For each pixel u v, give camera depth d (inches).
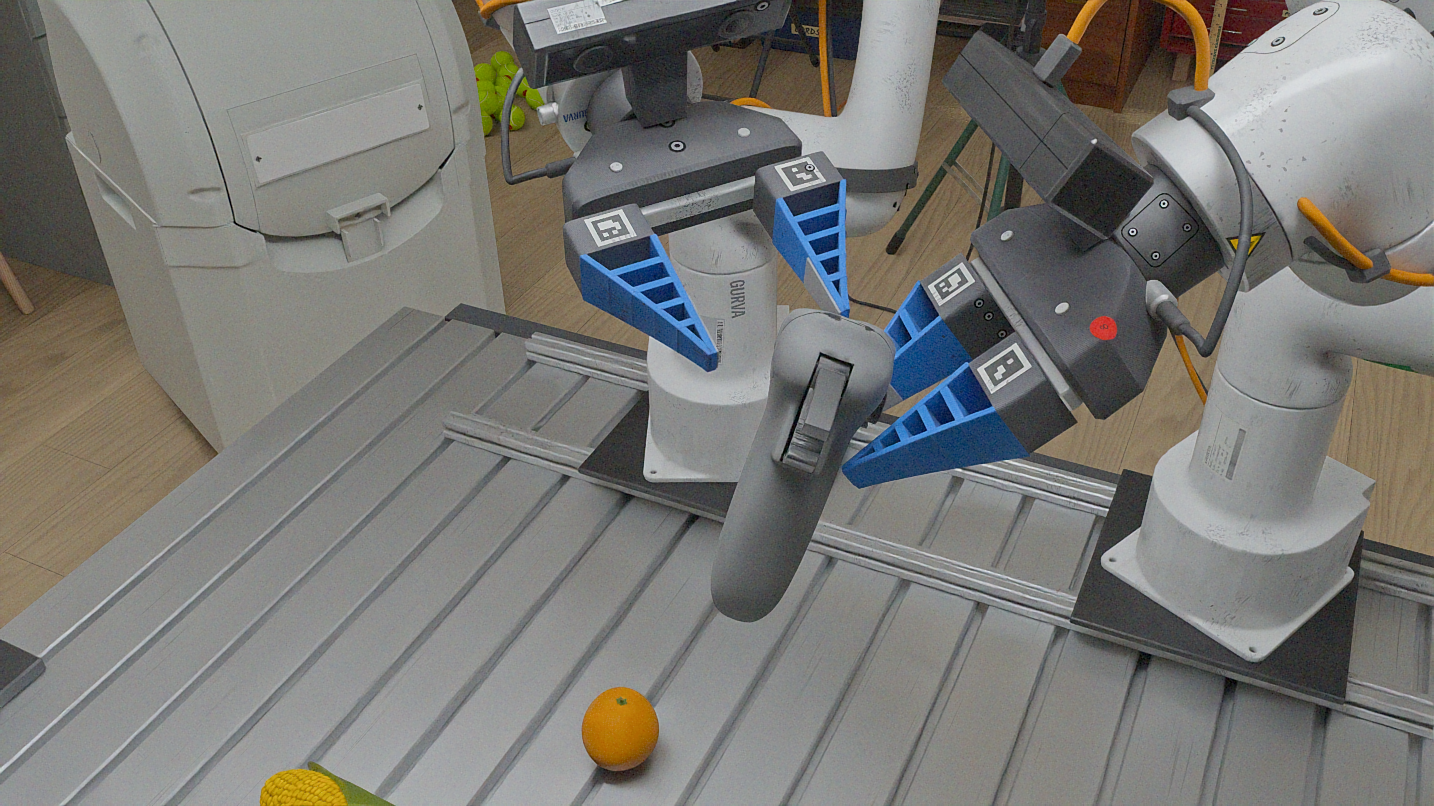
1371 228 18.78
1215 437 31.95
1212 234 18.86
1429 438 88.01
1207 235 18.87
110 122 70.77
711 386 37.89
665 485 38.98
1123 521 37.22
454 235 82.02
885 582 36.86
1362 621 35.16
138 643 35.44
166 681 34.28
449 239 81.90
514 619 35.96
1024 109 17.94
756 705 33.27
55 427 92.32
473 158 81.25
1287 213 18.22
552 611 36.19
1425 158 18.12
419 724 32.97
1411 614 35.32
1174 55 146.48
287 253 75.80
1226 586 32.66
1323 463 31.87
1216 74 19.22
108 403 94.63
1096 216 16.76
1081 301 18.74
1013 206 95.37
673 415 38.29
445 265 82.60
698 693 33.64
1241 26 135.03
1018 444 19.08
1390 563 35.91
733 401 37.42
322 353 79.33
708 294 36.19
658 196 23.07
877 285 106.06
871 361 19.41
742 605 21.70
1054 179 16.57
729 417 37.60
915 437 19.66
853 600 36.30
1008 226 21.18
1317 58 17.94
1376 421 89.71
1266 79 18.25
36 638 35.65
